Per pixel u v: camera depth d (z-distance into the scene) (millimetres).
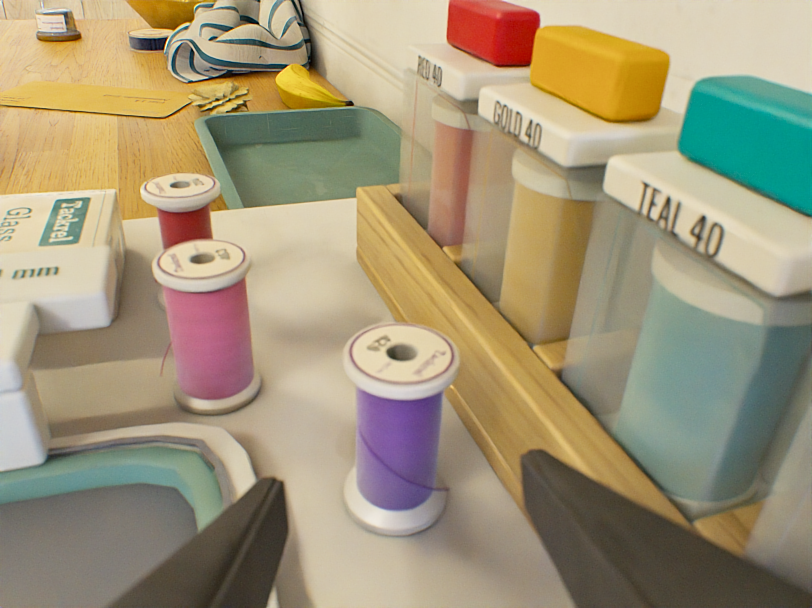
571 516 91
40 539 162
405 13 631
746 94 128
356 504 173
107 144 650
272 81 896
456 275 217
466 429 205
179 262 191
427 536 170
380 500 168
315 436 200
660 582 70
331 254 302
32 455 170
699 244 125
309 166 608
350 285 279
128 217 508
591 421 158
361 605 153
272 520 109
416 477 165
